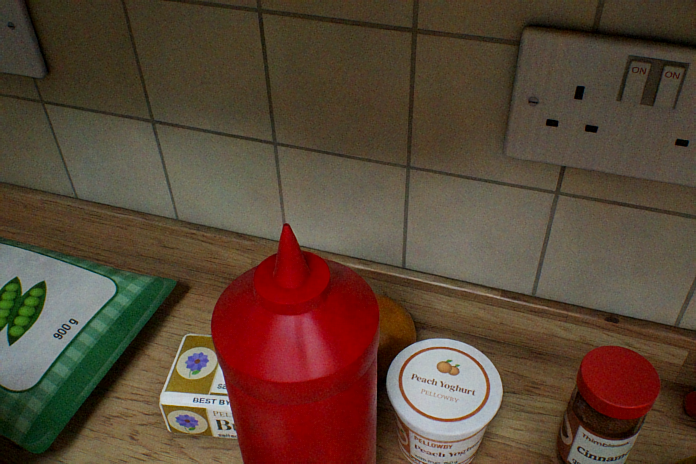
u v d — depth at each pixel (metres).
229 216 0.558
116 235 0.609
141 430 0.484
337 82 0.442
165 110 0.505
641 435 0.475
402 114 0.442
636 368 0.403
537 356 0.529
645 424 0.482
